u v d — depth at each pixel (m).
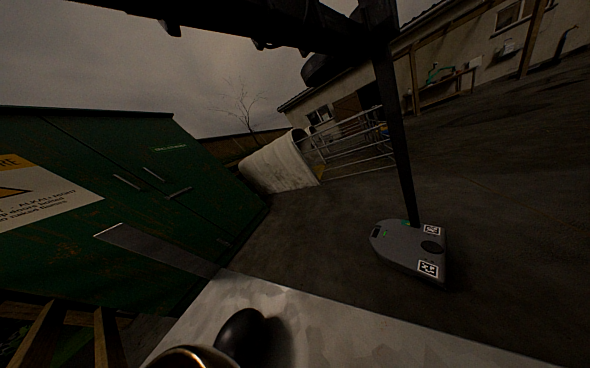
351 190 1.535
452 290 0.522
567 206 0.616
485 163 1.074
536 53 3.321
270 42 0.177
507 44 3.280
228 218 1.329
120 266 0.724
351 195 1.439
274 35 0.169
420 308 0.513
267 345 0.159
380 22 0.261
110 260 0.705
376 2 0.247
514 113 1.653
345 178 1.912
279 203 2.050
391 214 0.985
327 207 1.413
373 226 0.951
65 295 0.585
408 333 0.126
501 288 0.479
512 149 1.096
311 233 1.144
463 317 0.456
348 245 0.892
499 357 0.100
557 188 0.701
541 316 0.402
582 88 1.544
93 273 0.654
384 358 0.119
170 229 0.944
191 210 1.104
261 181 2.513
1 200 0.546
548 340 0.367
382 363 0.117
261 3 0.133
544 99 1.673
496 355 0.101
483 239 0.629
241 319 0.156
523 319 0.409
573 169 0.756
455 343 0.112
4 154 0.581
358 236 0.925
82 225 0.674
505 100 2.191
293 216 1.525
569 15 2.898
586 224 0.539
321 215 1.325
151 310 0.758
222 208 1.313
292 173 2.106
